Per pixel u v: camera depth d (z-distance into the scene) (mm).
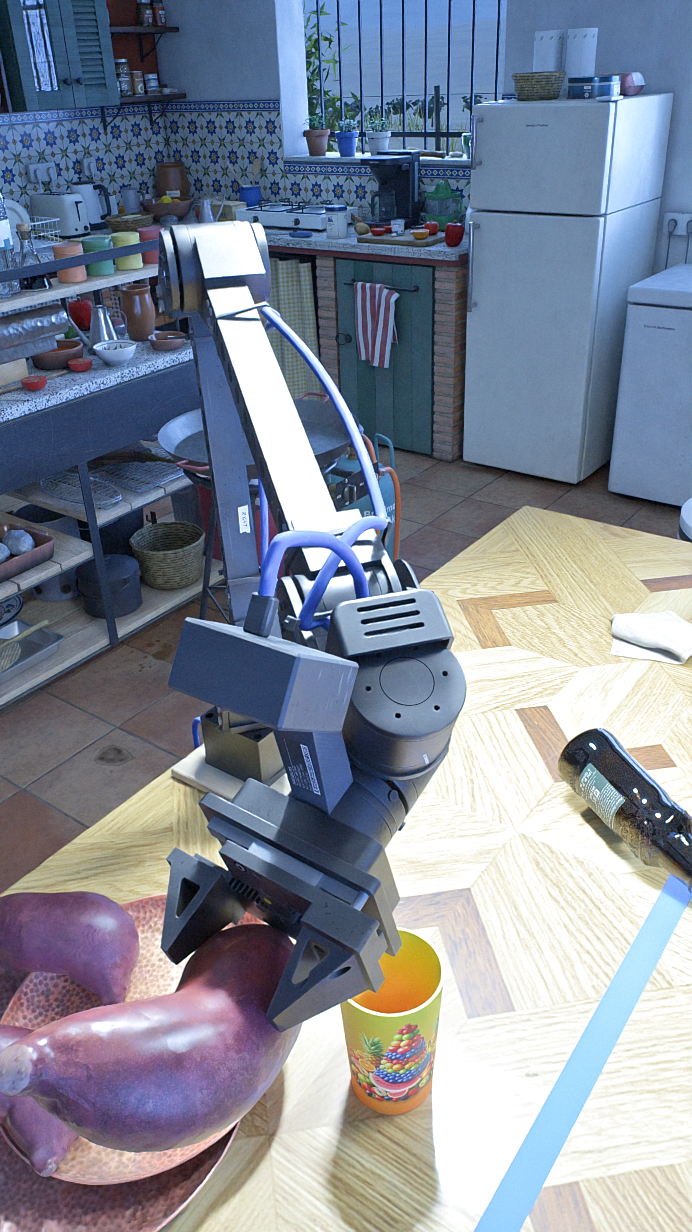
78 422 2524
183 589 3080
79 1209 683
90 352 2772
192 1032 409
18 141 4651
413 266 4081
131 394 2641
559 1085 753
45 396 2431
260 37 4734
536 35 3711
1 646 2702
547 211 3597
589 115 3363
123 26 4701
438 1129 726
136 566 2938
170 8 4978
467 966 855
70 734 2694
